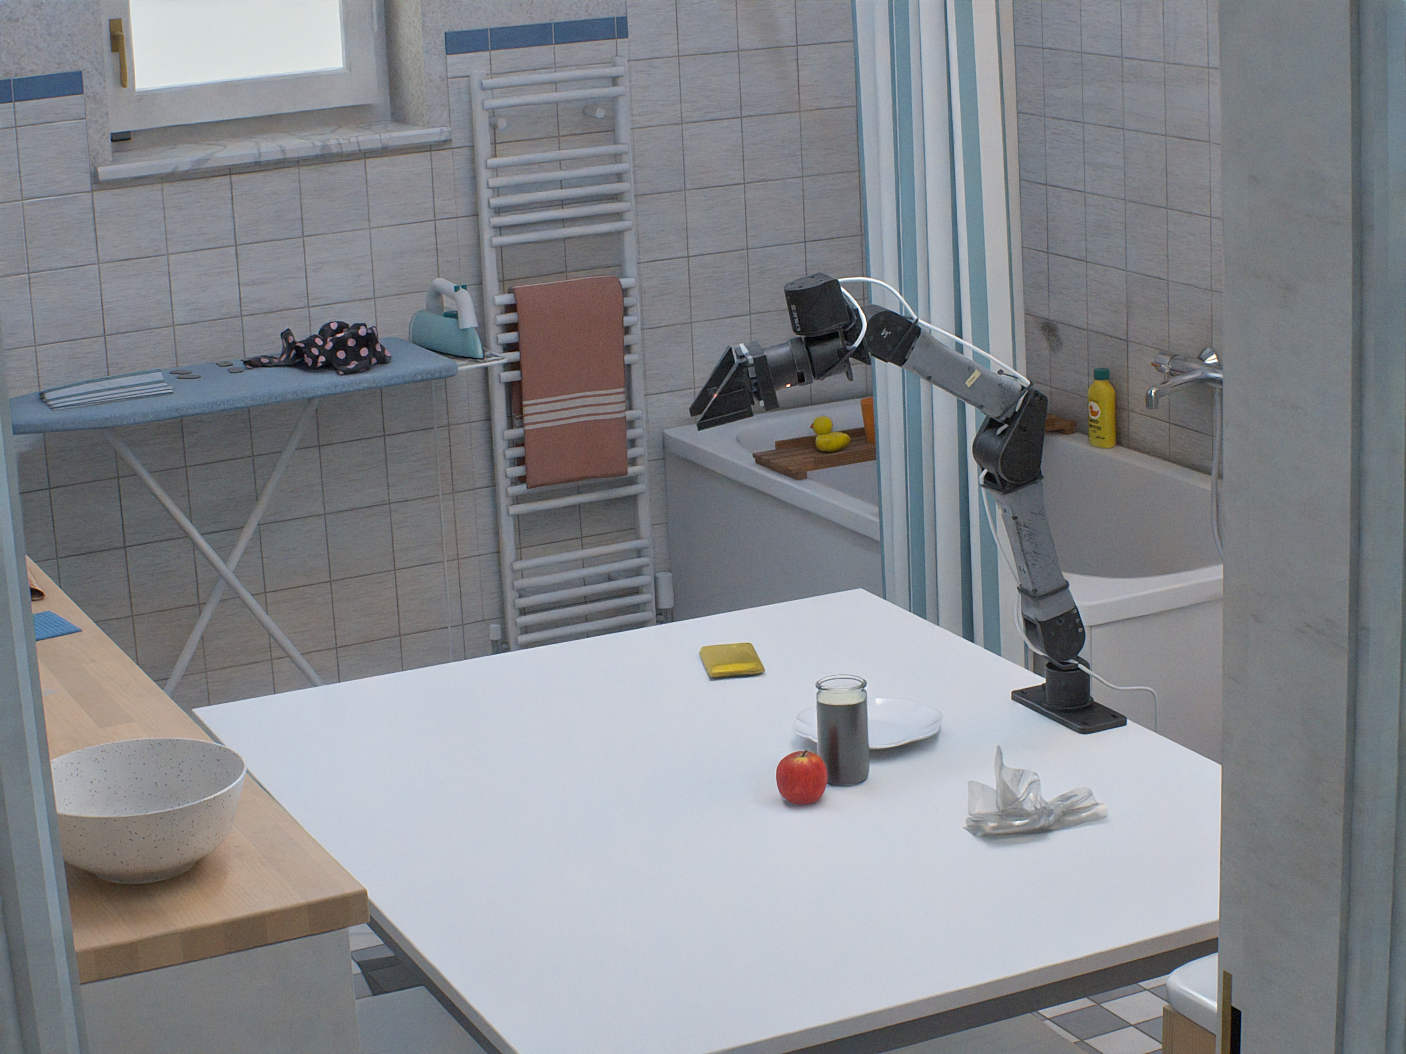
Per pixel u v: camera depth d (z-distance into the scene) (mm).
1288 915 1877
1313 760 1826
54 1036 1394
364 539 5916
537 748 3660
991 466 3564
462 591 6051
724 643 4079
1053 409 6069
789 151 6198
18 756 1354
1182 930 2980
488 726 3756
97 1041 2638
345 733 3751
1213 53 5330
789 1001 2851
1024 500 3577
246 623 5829
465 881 3212
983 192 4549
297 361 5470
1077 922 3013
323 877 2775
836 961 2945
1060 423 5962
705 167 6109
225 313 5663
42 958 1382
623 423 5992
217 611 5792
